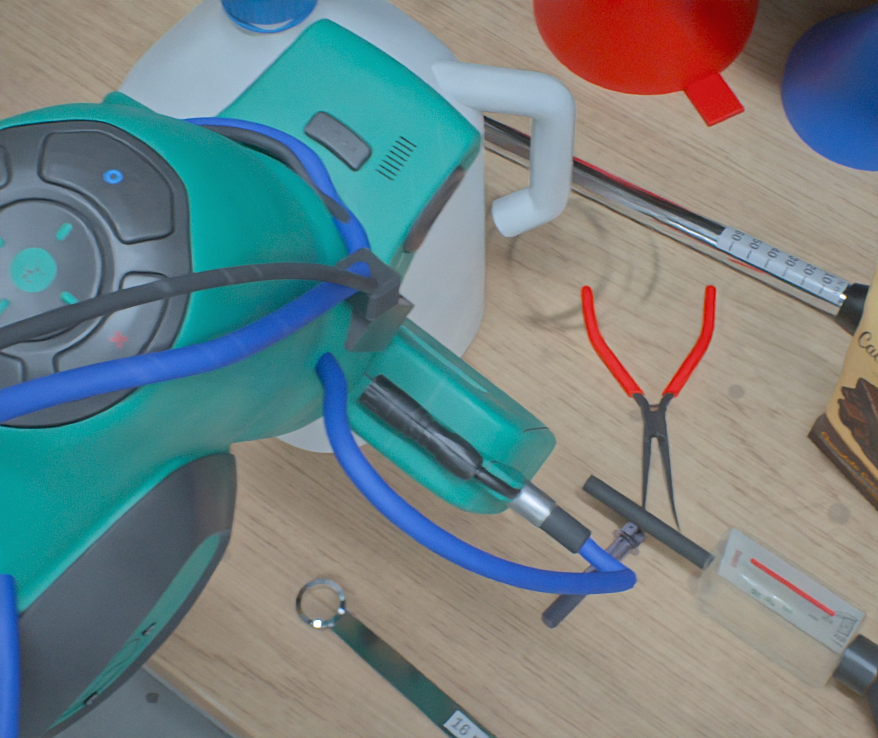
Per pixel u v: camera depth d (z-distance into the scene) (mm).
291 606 872
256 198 425
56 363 381
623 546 866
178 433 417
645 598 868
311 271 415
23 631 424
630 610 865
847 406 824
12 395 361
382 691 851
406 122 526
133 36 1031
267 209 428
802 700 843
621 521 886
